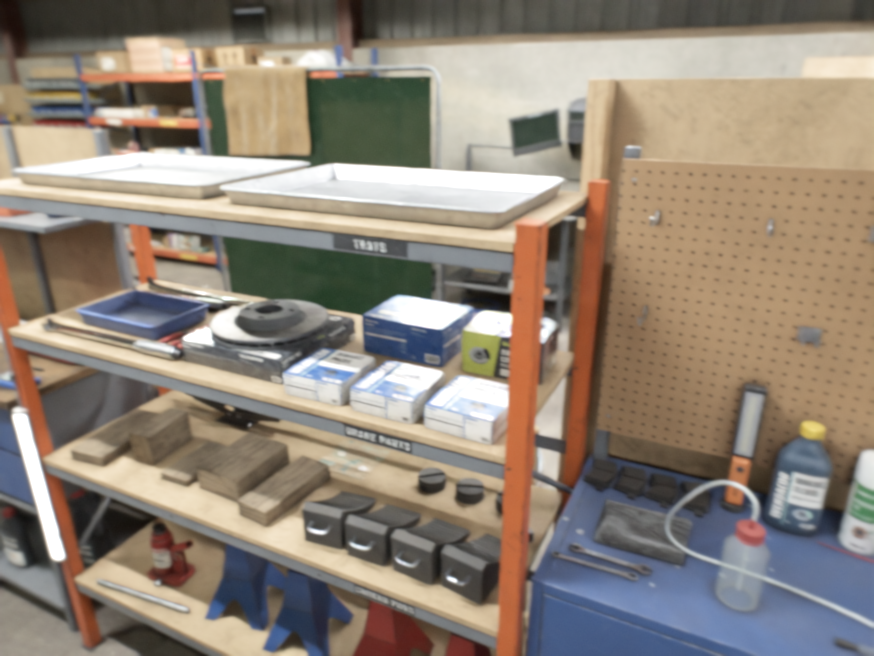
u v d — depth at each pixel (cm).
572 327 156.4
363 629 180.1
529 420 105.5
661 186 126.0
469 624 127.5
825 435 127.6
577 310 154.4
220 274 617.2
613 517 133.4
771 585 116.9
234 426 199.5
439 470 170.7
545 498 164.2
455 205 124.0
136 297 185.2
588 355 146.2
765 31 423.5
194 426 199.7
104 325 167.0
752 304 125.7
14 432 189.6
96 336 158.6
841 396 123.9
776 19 424.9
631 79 138.7
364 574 139.4
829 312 120.0
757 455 135.0
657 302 133.9
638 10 460.4
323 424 127.7
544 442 163.2
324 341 148.1
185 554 209.1
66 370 201.2
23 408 178.0
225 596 182.4
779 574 119.4
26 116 764.6
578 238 148.4
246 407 136.5
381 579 138.0
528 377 102.7
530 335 100.1
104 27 693.8
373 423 121.4
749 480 156.3
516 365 103.0
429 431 118.4
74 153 206.5
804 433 123.9
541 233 94.4
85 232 217.2
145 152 665.7
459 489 162.8
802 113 126.9
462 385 125.0
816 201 115.1
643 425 144.4
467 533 150.1
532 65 485.4
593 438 171.8
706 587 116.5
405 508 160.8
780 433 131.4
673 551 122.6
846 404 124.0
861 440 124.9
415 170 148.5
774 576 119.0
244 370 140.2
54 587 222.9
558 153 498.3
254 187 134.1
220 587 182.8
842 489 147.1
